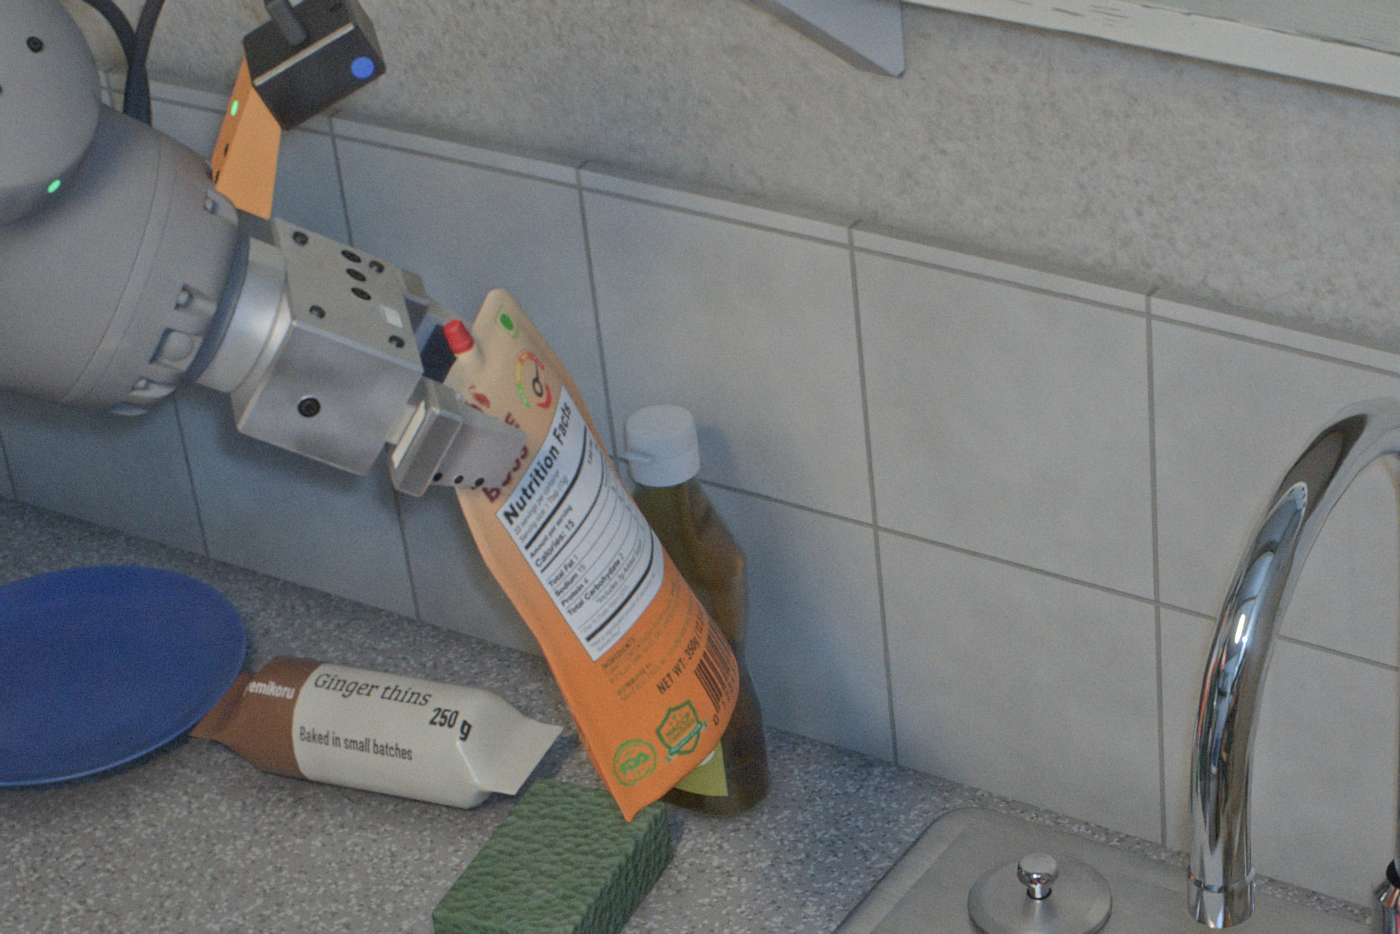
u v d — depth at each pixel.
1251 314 1.441
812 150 1.510
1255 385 1.457
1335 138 1.373
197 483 1.848
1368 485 1.459
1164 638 1.569
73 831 1.692
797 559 1.655
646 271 1.591
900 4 1.438
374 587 1.826
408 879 1.651
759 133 1.519
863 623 1.659
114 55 1.693
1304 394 1.447
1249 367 1.453
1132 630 1.576
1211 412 1.478
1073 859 1.631
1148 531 1.536
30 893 1.655
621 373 1.639
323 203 1.669
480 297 1.655
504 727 1.676
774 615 1.686
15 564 1.886
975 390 1.536
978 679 1.644
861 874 1.640
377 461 1.764
